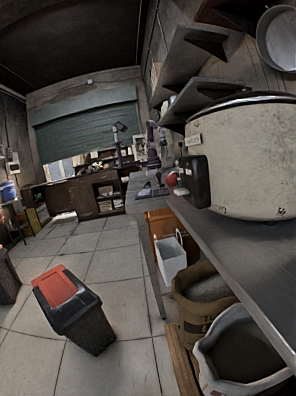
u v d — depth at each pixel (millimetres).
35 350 499
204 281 574
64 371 415
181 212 373
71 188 2707
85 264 1531
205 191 267
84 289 609
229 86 558
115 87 3052
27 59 1579
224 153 222
